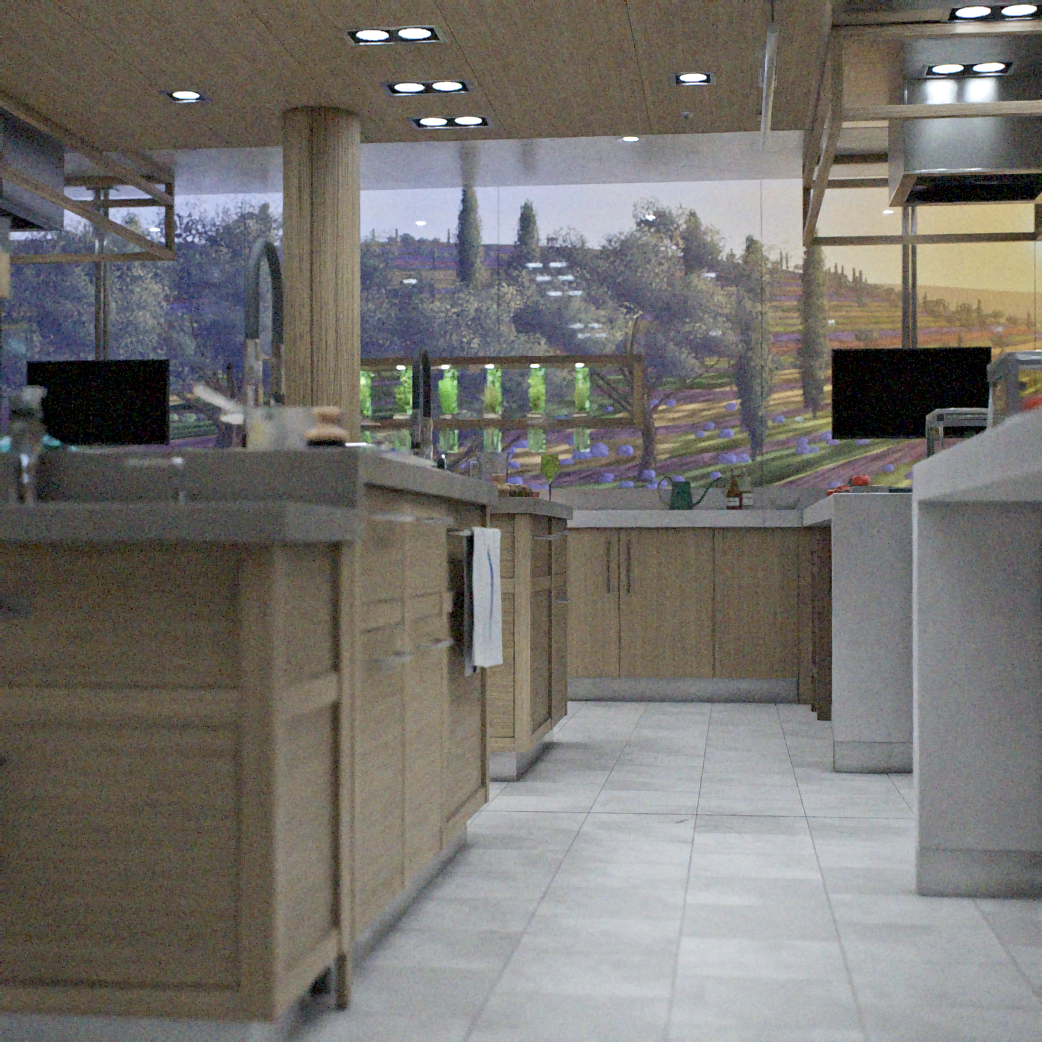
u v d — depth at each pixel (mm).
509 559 5384
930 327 8423
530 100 6603
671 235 8587
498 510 5356
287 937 2414
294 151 6722
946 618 3629
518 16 5560
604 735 6747
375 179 8524
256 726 2304
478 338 8702
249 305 3760
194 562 2332
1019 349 8369
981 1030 2619
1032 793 3603
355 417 6771
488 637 3903
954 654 3626
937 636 3631
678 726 7086
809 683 8075
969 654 3623
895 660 5611
